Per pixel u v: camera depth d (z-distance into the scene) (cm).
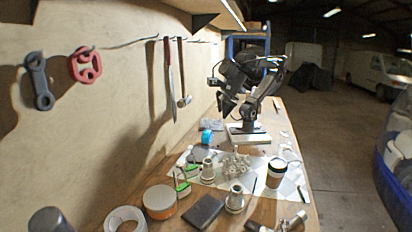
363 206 111.7
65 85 25.9
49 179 23.0
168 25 58.2
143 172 53.4
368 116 322.8
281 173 43.8
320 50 761.1
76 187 28.9
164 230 36.2
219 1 52.4
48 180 22.8
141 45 46.0
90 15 28.2
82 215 29.6
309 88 603.2
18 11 15.0
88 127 32.1
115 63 37.7
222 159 63.6
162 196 41.5
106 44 34.0
